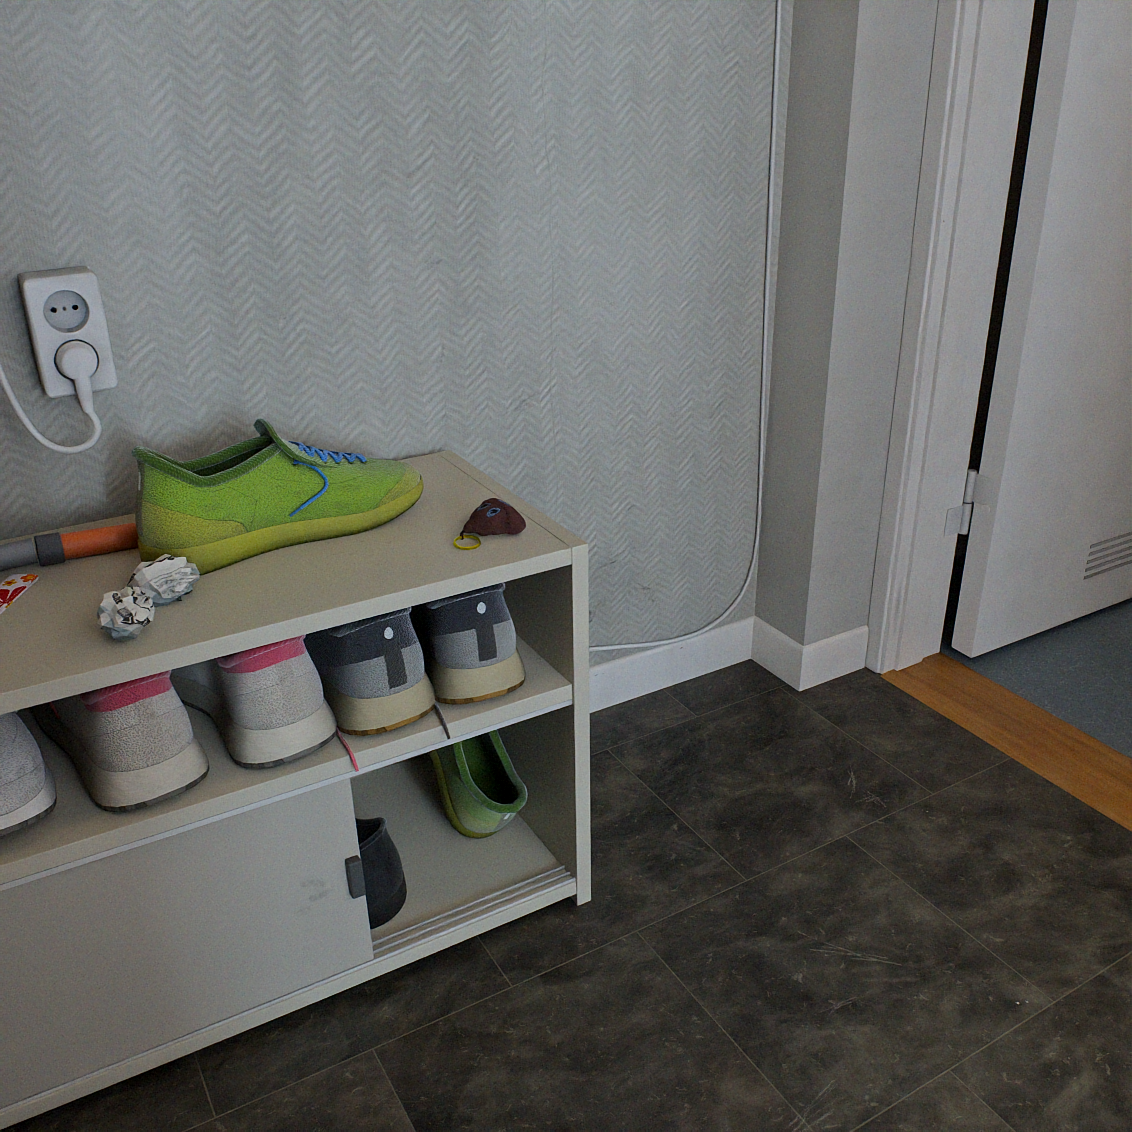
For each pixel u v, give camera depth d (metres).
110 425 1.077
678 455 1.470
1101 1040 1.020
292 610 0.902
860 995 1.079
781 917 1.181
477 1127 0.950
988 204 1.377
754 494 1.571
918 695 1.579
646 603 1.543
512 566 0.982
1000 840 1.289
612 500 1.441
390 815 1.296
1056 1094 0.967
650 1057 1.016
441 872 1.204
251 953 1.003
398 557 0.995
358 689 0.975
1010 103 1.330
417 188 1.147
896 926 1.165
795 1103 0.967
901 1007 1.064
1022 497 1.558
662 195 1.304
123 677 0.831
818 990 1.086
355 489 1.027
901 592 1.585
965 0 1.235
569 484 1.395
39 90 0.937
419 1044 1.033
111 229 1.010
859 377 1.430
